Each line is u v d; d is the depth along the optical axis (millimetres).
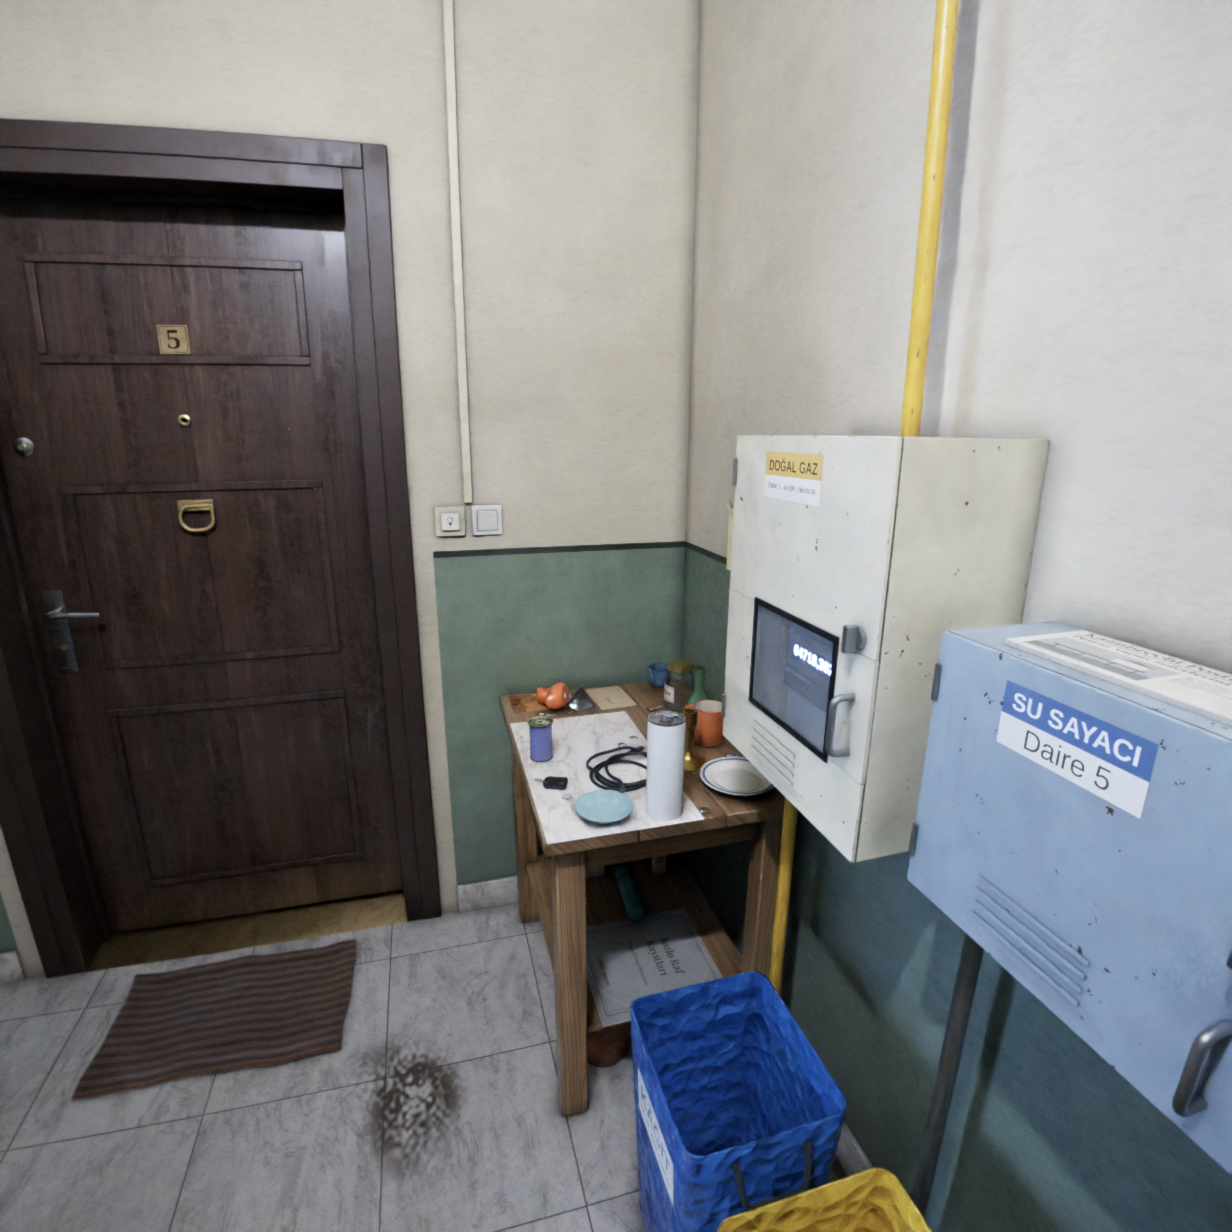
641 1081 1131
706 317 1757
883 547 788
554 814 1332
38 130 1345
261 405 1732
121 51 1362
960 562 817
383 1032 1668
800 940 1491
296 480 1797
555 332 1762
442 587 1848
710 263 1709
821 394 1277
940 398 981
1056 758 633
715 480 1775
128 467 1681
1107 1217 776
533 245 1693
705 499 1848
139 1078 1506
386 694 1868
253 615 1856
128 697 1817
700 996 1220
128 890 1946
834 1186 872
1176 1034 529
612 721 1769
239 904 2052
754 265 1490
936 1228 1085
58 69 1339
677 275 1811
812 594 945
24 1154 1327
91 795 1852
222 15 1395
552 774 1490
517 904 2150
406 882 2029
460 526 1810
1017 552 838
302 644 1913
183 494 1733
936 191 821
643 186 1728
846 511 854
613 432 1871
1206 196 615
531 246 1692
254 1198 1273
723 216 1618
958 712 755
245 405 1722
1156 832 541
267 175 1488
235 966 1857
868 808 876
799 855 1474
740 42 1467
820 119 1207
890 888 1170
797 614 988
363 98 1510
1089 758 598
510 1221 1249
